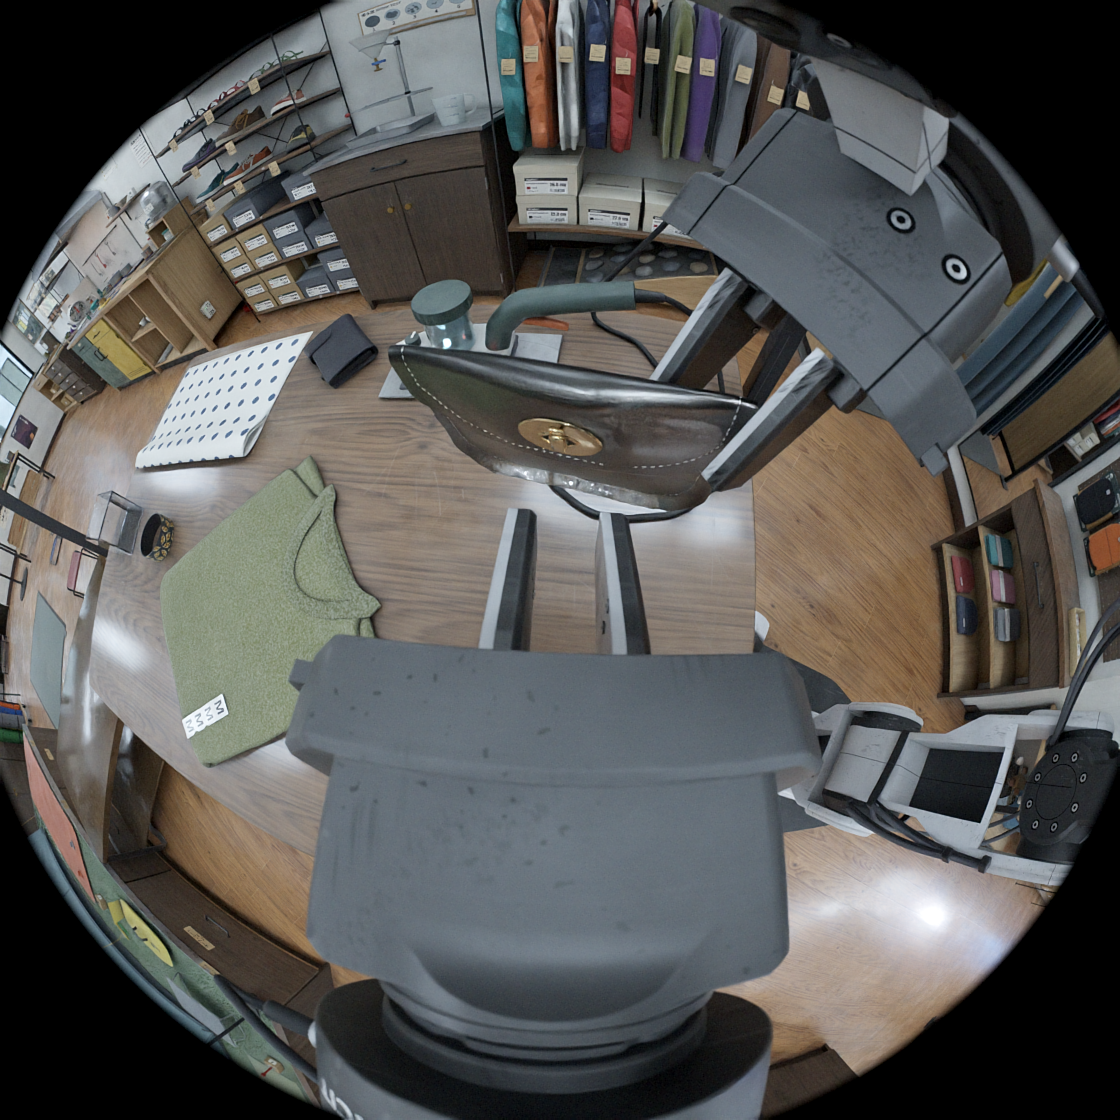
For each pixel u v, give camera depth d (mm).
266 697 291
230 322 1723
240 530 339
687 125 627
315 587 328
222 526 341
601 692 66
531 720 62
